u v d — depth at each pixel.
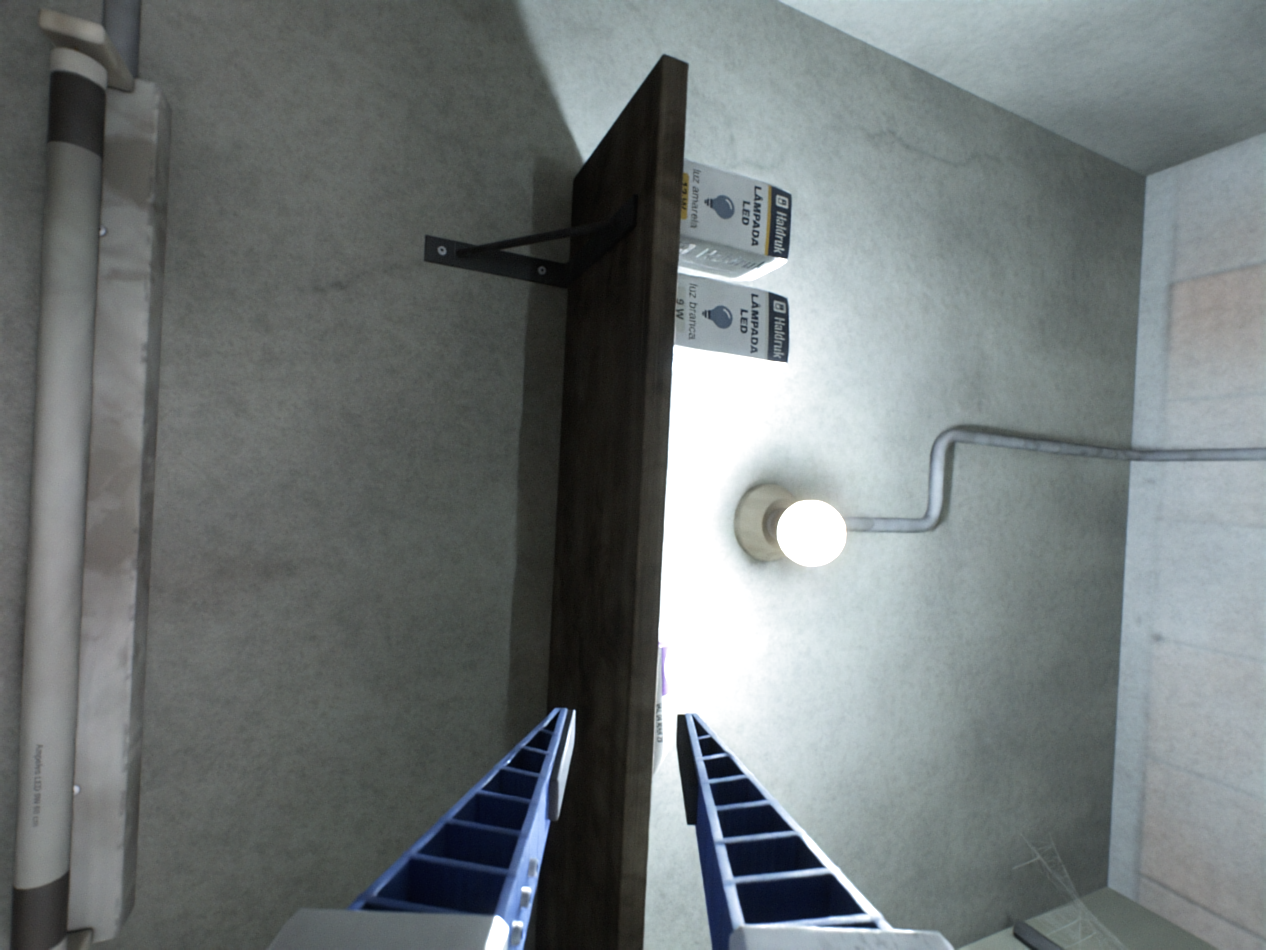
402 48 0.525
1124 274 1.002
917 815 0.824
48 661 0.370
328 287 0.505
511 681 0.580
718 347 0.453
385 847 0.536
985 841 0.887
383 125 0.520
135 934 0.461
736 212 0.465
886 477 0.783
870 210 0.760
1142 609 1.000
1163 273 0.994
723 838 0.105
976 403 0.854
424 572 0.544
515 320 0.573
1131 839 0.999
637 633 0.416
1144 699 0.991
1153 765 0.976
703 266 0.506
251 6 0.477
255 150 0.481
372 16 0.514
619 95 0.612
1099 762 1.007
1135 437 1.020
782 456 0.711
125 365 0.423
